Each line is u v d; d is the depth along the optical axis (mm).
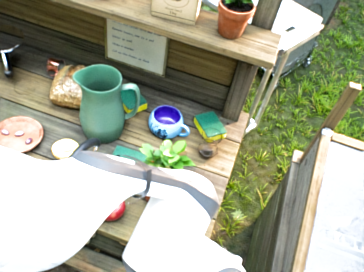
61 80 1159
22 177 311
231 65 1112
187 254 515
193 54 1130
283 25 1569
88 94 971
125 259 518
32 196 313
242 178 2161
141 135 1154
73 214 347
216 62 1123
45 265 345
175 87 1254
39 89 1226
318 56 3044
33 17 1240
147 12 942
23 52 1334
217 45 889
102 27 1173
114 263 1421
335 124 1298
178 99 1277
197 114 1243
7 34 1180
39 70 1284
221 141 1179
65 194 344
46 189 328
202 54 1119
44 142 1092
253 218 2000
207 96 1235
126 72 1280
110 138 1100
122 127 1116
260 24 960
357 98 2760
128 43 1179
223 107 1249
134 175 419
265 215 1751
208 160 1124
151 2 974
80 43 1254
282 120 2512
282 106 2573
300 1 2186
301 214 1196
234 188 2109
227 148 1163
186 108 1254
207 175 1088
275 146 2306
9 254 308
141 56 1200
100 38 1208
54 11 1191
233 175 2167
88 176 375
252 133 2399
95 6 930
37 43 1324
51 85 1245
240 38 919
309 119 2552
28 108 1168
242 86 1125
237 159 2247
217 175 1092
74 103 1155
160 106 1155
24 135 1085
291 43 1479
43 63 1309
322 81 2838
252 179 2165
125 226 953
